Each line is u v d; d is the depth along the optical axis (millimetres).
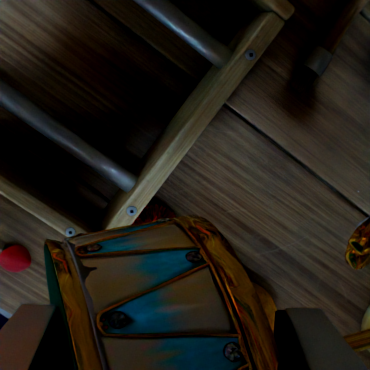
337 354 94
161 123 469
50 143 463
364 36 470
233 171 488
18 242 482
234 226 502
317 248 518
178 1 445
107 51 449
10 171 429
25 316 105
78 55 447
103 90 457
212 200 493
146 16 445
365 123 491
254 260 513
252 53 403
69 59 447
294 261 518
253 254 512
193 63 459
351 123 490
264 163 490
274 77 471
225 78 408
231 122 476
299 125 484
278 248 513
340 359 92
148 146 473
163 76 459
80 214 453
